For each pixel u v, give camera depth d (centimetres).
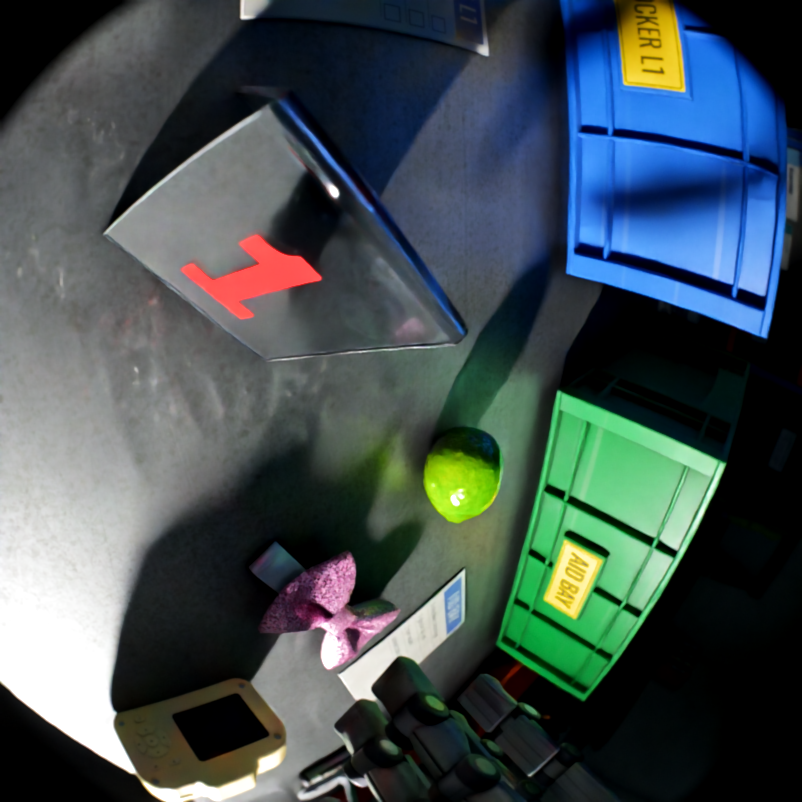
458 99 19.0
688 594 250.4
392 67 15.7
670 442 29.6
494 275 26.3
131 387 13.9
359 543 26.5
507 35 19.1
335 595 22.7
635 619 37.7
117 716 16.3
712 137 18.5
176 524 17.0
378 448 24.5
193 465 16.8
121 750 17.3
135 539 15.7
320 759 36.3
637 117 21.8
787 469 139.5
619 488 35.6
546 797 183.9
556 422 37.6
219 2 9.5
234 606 20.9
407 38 15.4
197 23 9.5
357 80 15.0
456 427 26.7
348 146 16.3
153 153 11.2
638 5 15.8
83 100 8.4
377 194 18.3
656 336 54.3
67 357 11.7
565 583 42.7
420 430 26.6
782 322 155.9
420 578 33.7
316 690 29.8
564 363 38.2
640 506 34.4
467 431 25.9
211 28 10.0
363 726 14.3
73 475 13.0
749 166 17.0
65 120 8.3
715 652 238.1
